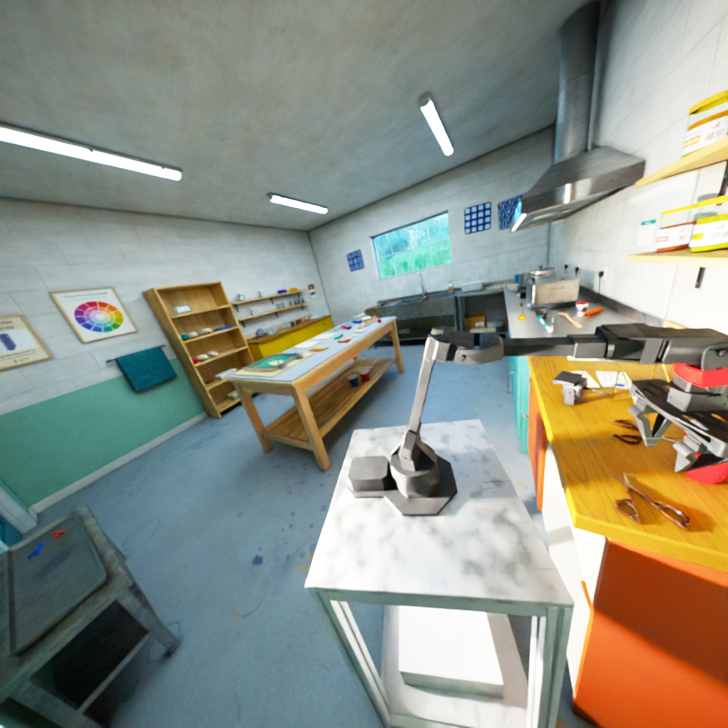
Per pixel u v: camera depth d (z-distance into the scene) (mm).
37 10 965
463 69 1748
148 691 929
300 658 926
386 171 3148
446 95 1979
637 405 393
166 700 896
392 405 2587
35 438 2121
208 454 2441
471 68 1755
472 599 384
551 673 450
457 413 2203
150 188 2350
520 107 2383
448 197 3701
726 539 367
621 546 423
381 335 2827
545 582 380
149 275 2835
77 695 827
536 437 1163
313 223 4747
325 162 2593
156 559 1453
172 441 2884
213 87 1457
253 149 2114
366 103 1868
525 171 3165
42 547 1125
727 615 383
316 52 1385
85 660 914
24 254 2090
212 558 1384
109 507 1994
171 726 836
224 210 3230
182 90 1432
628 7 1278
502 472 586
